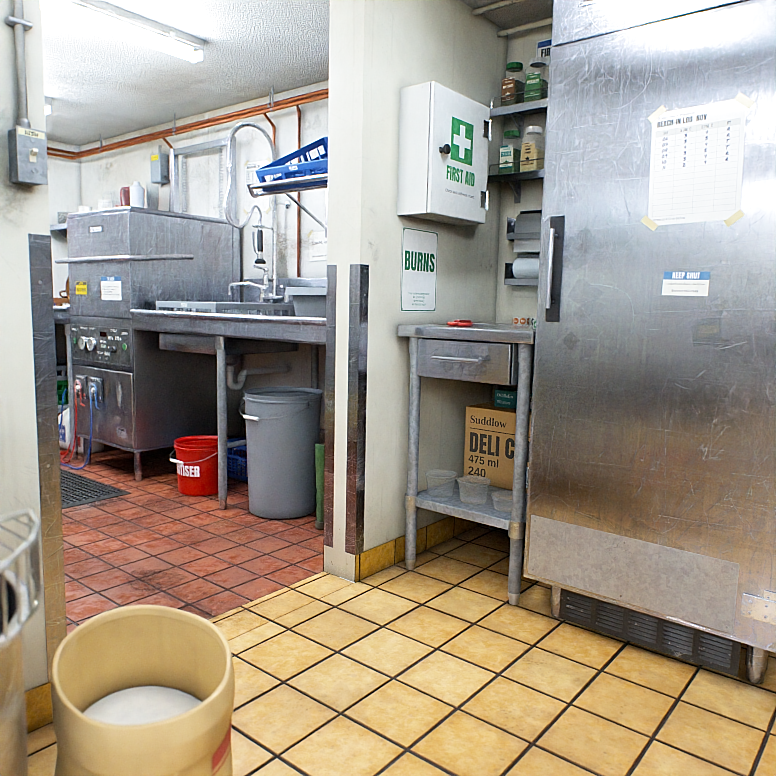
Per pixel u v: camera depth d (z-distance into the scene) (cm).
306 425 297.7
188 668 114.0
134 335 341.8
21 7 132.1
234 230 383.7
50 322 144.3
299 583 231.9
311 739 149.3
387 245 229.8
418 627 202.3
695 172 164.7
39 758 141.1
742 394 162.3
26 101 134.6
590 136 180.5
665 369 173.2
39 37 137.2
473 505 232.9
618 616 193.2
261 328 275.8
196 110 401.1
